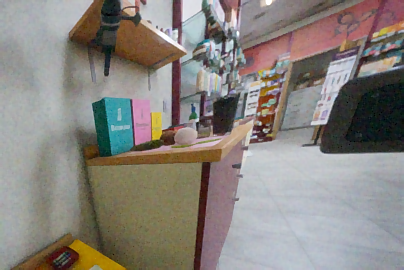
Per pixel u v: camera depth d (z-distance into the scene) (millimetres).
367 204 1315
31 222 622
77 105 689
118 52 777
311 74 5570
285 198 1631
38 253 650
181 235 517
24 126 551
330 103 3039
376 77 158
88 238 866
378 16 3144
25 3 499
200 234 470
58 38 588
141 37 693
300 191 1706
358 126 173
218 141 478
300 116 5905
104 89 785
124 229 729
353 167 2017
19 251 605
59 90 621
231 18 1499
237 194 1909
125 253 794
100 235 916
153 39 726
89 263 612
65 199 719
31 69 539
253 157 3351
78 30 578
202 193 424
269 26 3799
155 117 887
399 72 149
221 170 520
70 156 703
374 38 3162
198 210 452
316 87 5452
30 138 571
